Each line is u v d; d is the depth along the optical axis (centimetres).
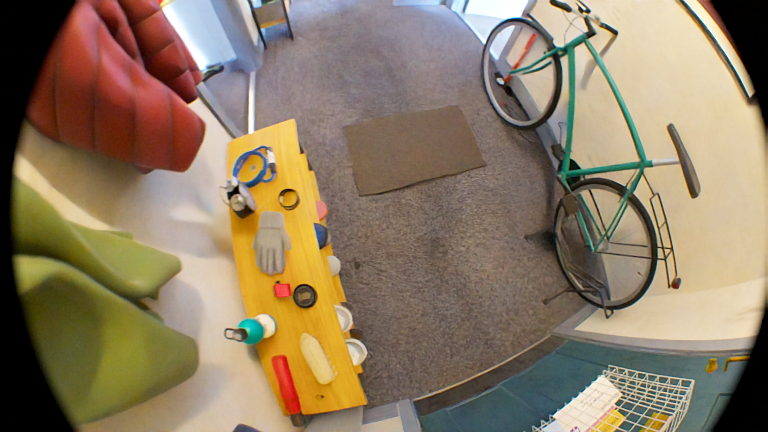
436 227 121.8
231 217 70.3
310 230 71.6
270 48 148.1
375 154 128.5
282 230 67.9
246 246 68.6
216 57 132.6
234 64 134.4
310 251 70.1
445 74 149.6
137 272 22.0
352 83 141.3
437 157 130.8
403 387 101.0
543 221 127.9
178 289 38.6
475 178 130.5
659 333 47.8
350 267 114.1
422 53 154.0
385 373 102.0
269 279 66.9
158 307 30.4
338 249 115.7
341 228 118.2
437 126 136.3
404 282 114.3
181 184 48.1
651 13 31.5
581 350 78.3
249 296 64.9
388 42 155.1
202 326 42.7
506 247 122.2
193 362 27.1
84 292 9.0
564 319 114.3
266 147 74.5
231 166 74.7
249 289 65.4
